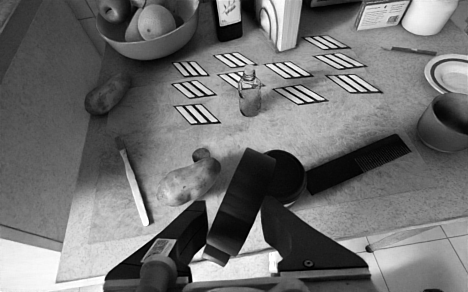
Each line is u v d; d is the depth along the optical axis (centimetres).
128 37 52.1
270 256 58.7
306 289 9.1
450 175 36.1
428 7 47.9
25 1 48.9
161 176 41.0
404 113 42.5
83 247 36.3
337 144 40.6
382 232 34.0
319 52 52.8
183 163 41.8
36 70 48.8
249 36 58.2
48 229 45.0
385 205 34.9
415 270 93.0
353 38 54.0
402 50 49.8
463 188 34.9
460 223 99.7
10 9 45.6
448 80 44.6
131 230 36.7
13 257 45.8
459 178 35.7
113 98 46.7
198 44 58.6
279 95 47.4
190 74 53.0
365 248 98.3
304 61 51.6
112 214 38.3
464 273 90.8
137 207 38.1
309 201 36.2
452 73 45.4
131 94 51.9
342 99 45.3
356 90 45.9
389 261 95.5
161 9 46.9
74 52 63.1
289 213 16.3
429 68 45.2
